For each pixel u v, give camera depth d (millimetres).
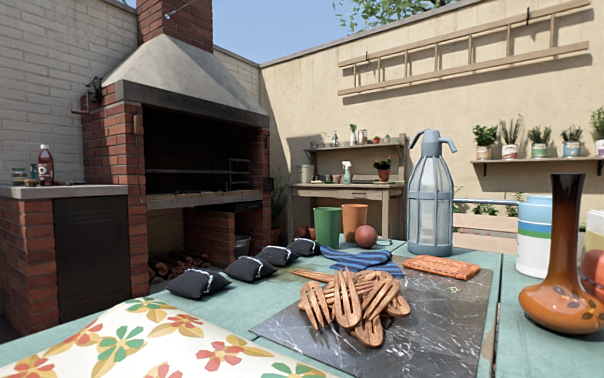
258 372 242
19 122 2011
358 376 268
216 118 2489
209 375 244
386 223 2470
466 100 2518
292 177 3661
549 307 335
